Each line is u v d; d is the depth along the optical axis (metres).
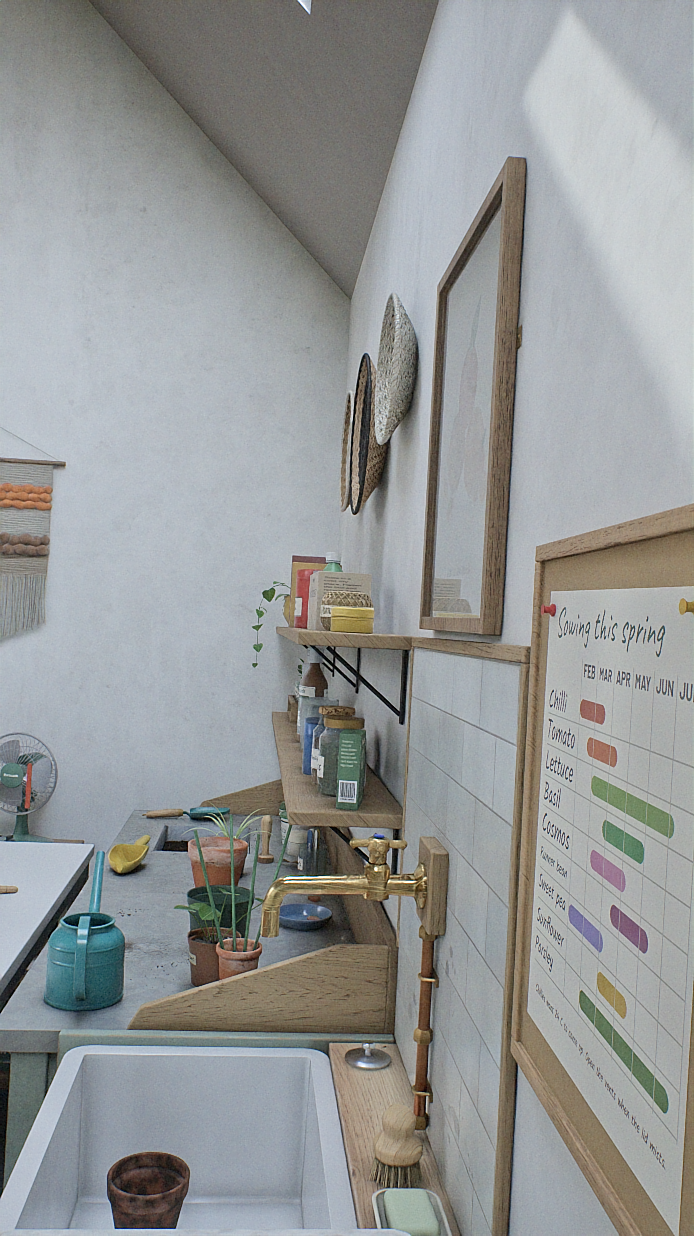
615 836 0.656
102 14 3.173
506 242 1.014
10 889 2.158
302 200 2.934
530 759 0.851
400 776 1.649
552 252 0.909
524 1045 0.837
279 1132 1.438
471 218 1.299
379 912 1.698
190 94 3.050
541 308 0.937
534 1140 0.821
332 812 1.514
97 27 3.189
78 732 3.169
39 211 3.169
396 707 1.737
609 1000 0.651
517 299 1.015
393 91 2.033
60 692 3.165
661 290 0.649
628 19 0.739
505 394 1.014
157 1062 1.425
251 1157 1.434
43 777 2.903
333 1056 1.426
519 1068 0.875
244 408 3.223
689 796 0.549
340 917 2.110
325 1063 1.424
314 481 3.242
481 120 1.268
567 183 0.874
